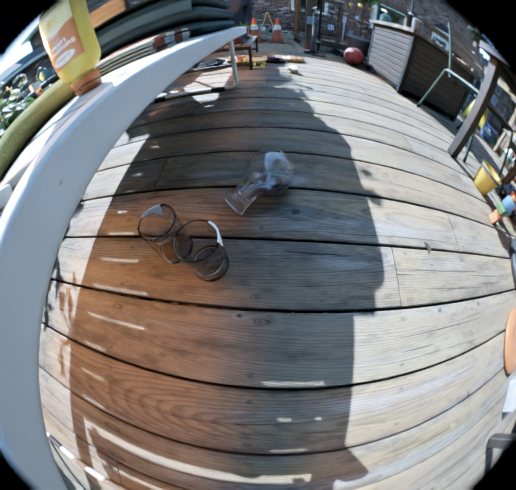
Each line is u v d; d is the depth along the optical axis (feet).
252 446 0.811
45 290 0.205
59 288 1.263
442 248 1.230
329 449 0.757
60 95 0.357
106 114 0.285
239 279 1.238
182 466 0.729
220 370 1.021
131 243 1.390
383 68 2.910
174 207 1.500
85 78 0.318
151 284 1.250
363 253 1.260
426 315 1.035
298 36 5.337
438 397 0.753
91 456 0.636
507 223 1.298
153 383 0.985
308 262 1.258
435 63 1.473
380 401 0.853
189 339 1.100
